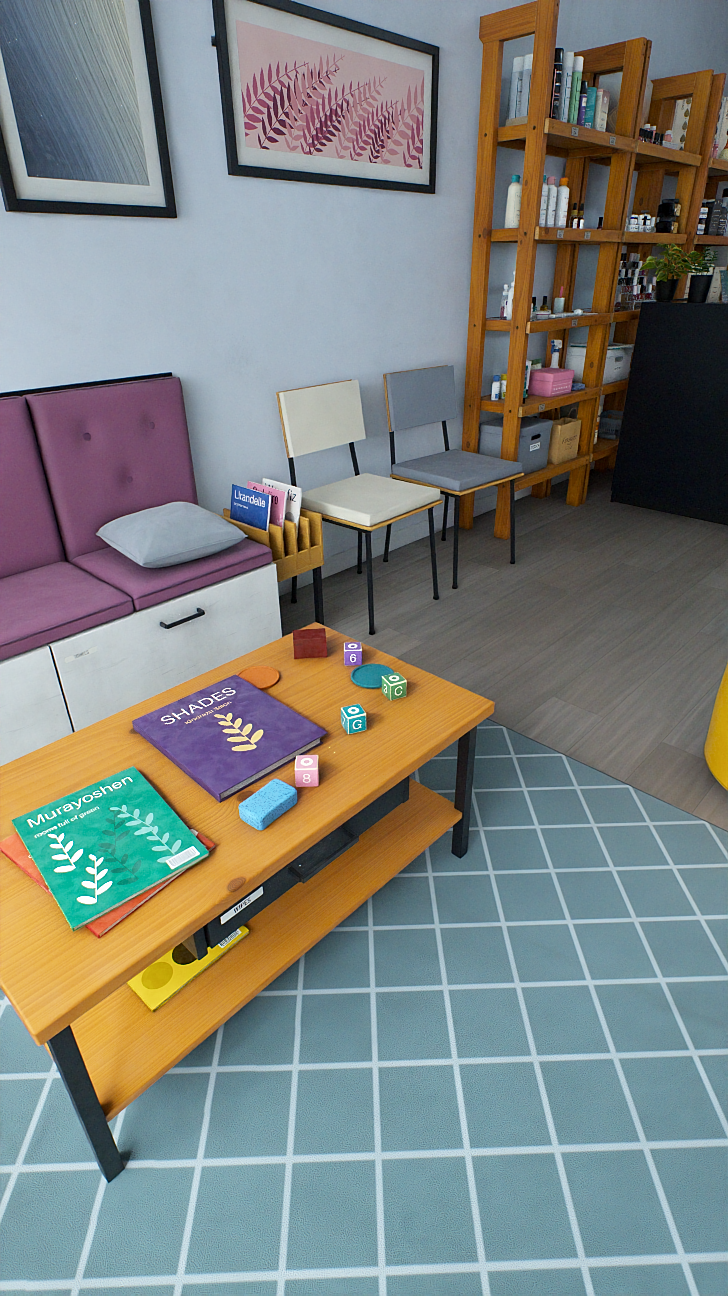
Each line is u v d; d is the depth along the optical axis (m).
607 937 1.406
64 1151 1.075
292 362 2.568
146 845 1.035
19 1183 1.038
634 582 2.987
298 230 2.400
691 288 3.336
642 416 3.681
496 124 2.774
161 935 0.914
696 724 2.061
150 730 1.288
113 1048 1.075
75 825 1.075
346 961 1.364
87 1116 0.953
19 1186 1.035
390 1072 1.175
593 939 1.402
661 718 2.091
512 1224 0.987
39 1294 0.925
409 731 1.309
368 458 3.039
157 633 1.966
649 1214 0.995
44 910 0.952
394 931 1.424
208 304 2.247
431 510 2.673
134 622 1.898
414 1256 0.956
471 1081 1.160
